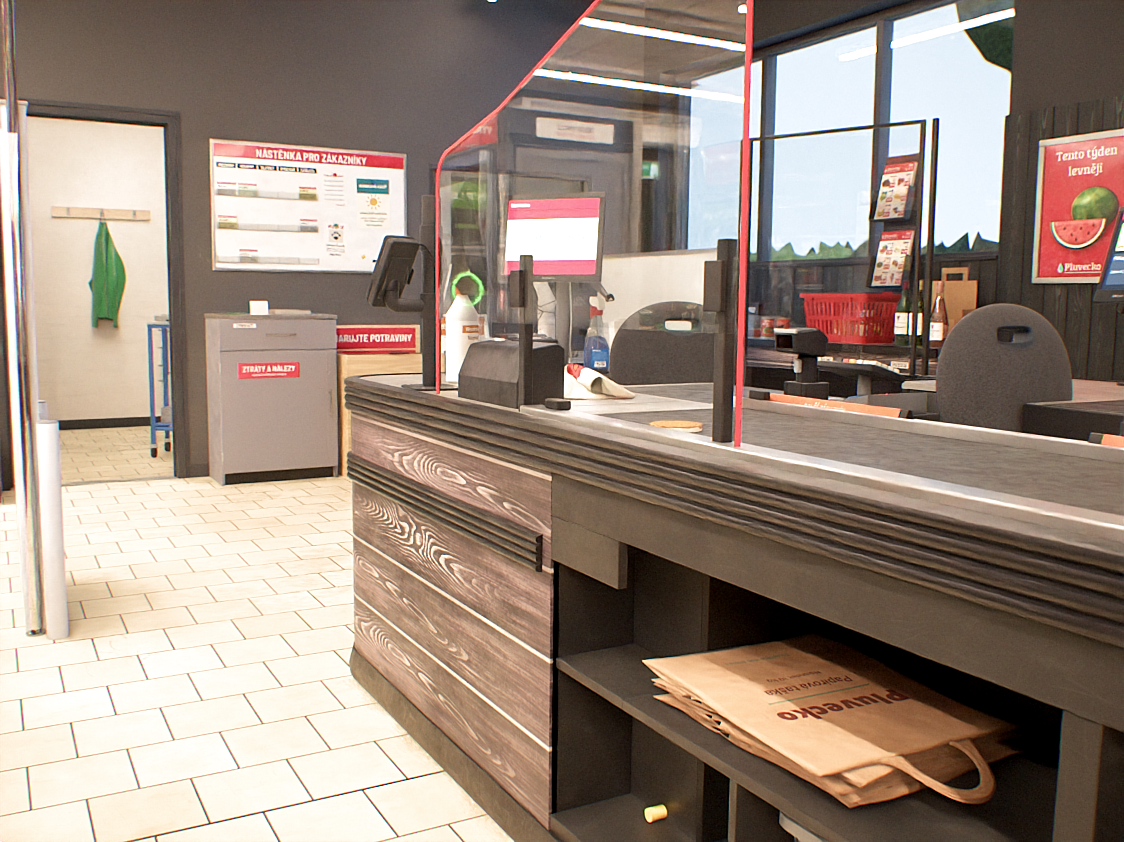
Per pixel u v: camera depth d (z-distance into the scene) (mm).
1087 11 4276
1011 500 1020
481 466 2038
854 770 1287
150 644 3059
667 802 1837
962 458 1436
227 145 5835
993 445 1575
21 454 3089
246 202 5920
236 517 4867
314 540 4418
